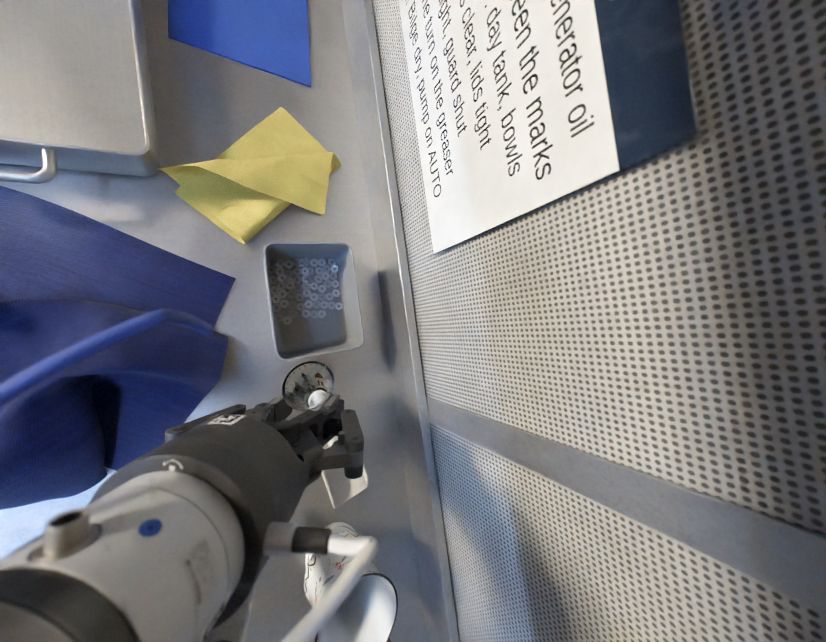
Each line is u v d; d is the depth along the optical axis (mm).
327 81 404
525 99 195
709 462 137
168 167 284
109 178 283
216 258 322
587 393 185
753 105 114
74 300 256
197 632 85
